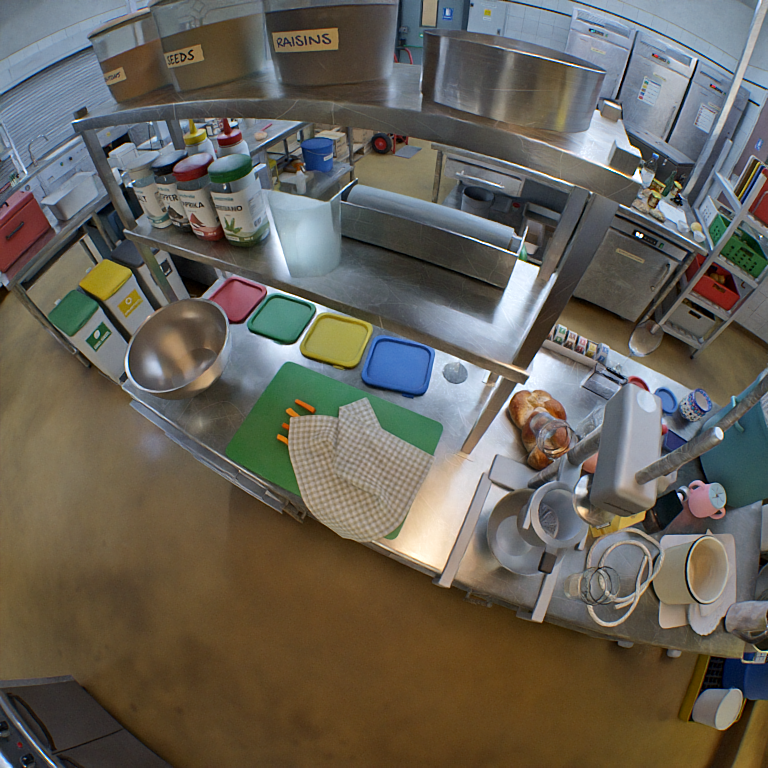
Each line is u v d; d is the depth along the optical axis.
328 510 0.724
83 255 2.685
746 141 1.921
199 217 0.592
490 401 0.598
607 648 1.199
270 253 0.623
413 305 0.554
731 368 2.070
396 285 0.577
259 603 1.350
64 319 1.425
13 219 1.168
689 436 0.824
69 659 1.042
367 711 1.110
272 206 0.713
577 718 1.023
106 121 0.408
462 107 0.274
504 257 0.524
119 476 1.618
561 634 1.264
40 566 1.283
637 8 1.967
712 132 1.329
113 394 1.885
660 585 0.590
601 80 0.230
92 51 2.199
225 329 0.910
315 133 3.285
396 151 3.564
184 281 2.403
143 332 0.845
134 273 1.751
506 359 0.502
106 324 1.601
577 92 0.232
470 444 0.762
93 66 2.363
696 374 2.029
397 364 0.937
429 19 4.439
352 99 0.289
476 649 1.256
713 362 2.094
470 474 0.785
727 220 1.478
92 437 1.727
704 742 0.730
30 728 0.436
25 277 1.316
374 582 1.421
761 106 1.507
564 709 1.060
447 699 1.137
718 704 0.707
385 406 0.858
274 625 1.302
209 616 1.297
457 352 0.524
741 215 1.204
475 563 0.680
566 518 0.584
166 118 0.373
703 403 0.820
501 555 0.672
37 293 2.436
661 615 0.576
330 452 0.793
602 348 0.909
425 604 1.370
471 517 0.721
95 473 1.614
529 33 2.989
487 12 2.890
